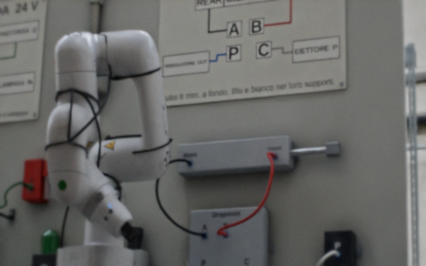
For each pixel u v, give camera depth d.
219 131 2.319
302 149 2.208
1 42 2.599
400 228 2.115
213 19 2.393
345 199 2.173
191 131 2.344
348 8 2.280
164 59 2.414
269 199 2.235
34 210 2.442
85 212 1.929
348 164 2.190
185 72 2.385
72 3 2.552
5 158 2.509
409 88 6.001
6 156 2.510
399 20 2.230
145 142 2.016
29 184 2.398
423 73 10.594
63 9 2.558
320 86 2.255
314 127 2.239
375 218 2.139
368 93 2.214
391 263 2.103
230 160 2.242
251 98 2.311
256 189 2.252
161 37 2.432
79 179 1.883
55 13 2.563
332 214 2.175
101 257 1.978
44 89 2.518
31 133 2.500
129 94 2.427
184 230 2.150
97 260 1.977
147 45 1.991
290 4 2.331
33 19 2.580
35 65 2.543
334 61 2.258
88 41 1.954
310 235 2.181
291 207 2.212
